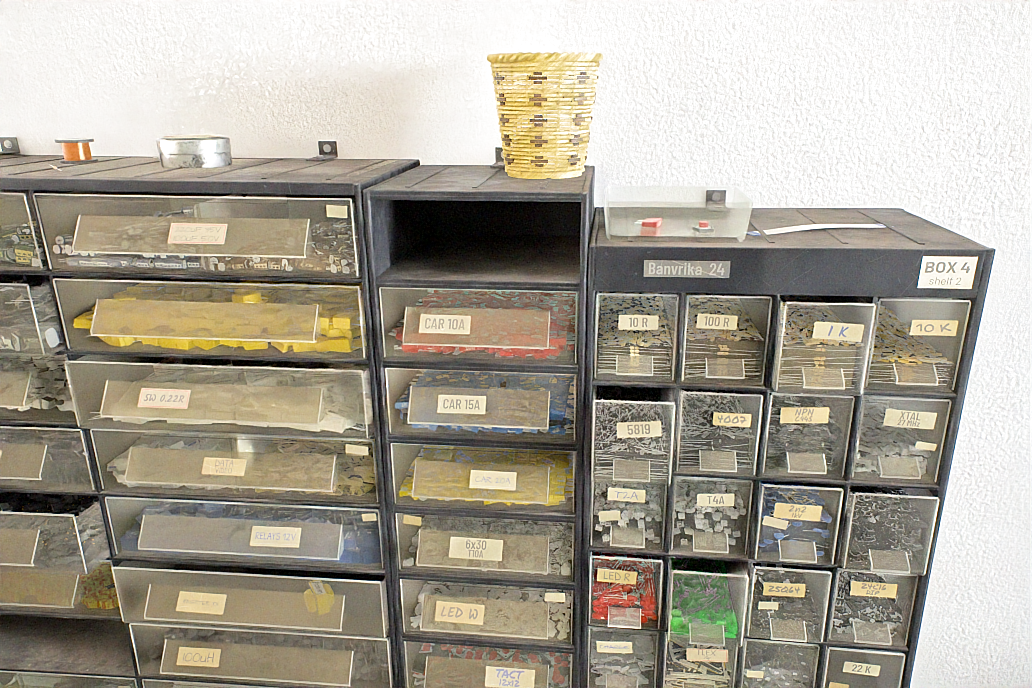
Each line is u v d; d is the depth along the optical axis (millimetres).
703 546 635
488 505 640
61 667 750
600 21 665
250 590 749
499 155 711
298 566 675
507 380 670
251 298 621
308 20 693
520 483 644
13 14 723
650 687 689
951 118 659
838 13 643
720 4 650
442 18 679
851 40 648
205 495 664
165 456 672
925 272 527
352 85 707
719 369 574
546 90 578
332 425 615
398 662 696
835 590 621
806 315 603
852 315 581
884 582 663
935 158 671
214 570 781
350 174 603
